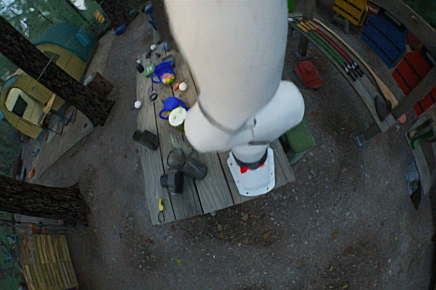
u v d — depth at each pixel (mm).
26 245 826
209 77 139
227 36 88
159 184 684
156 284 1177
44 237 1229
